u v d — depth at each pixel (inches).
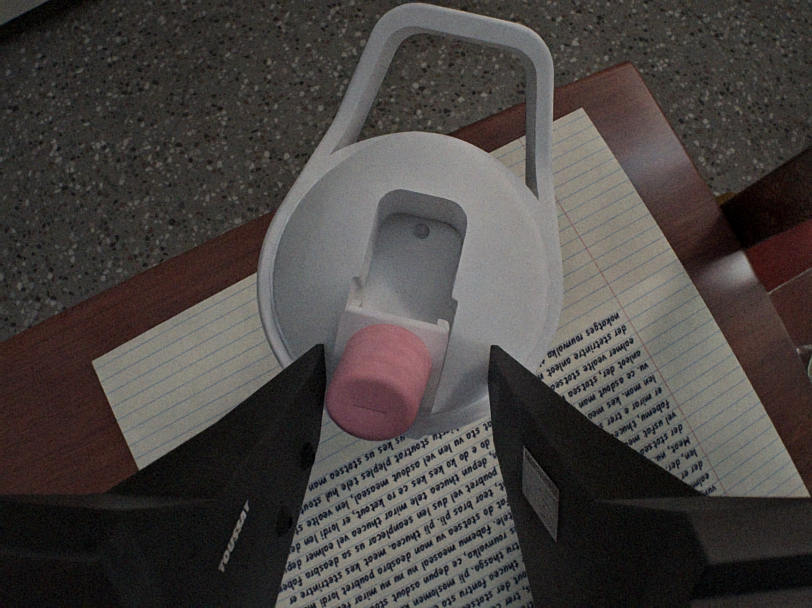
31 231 41.74
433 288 5.33
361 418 3.71
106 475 10.24
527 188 5.54
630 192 11.39
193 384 10.55
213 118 43.59
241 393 10.54
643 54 45.37
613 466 3.11
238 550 3.07
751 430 10.58
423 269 5.36
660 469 3.07
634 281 11.06
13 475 10.18
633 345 10.84
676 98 44.71
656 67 45.18
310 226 5.09
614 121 11.69
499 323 4.98
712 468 10.44
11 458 10.24
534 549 3.75
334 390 3.68
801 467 10.49
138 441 10.34
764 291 11.14
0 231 41.70
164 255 41.59
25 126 43.30
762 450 10.52
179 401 10.49
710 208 11.40
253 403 3.79
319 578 9.98
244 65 44.45
